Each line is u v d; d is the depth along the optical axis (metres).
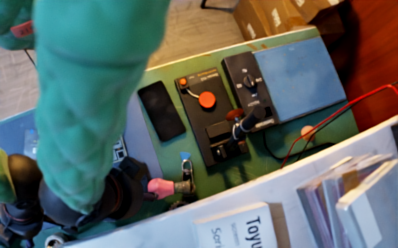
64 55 0.157
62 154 0.225
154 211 0.746
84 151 0.218
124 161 0.456
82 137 0.207
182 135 0.785
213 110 0.791
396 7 0.970
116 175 0.434
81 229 0.717
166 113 0.781
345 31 1.348
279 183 0.382
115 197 0.395
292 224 0.375
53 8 0.138
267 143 0.805
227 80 0.813
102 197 0.377
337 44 1.448
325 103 0.821
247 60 0.795
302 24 1.203
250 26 1.539
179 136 0.783
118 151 0.754
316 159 0.394
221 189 0.772
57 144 0.219
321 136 0.827
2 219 0.430
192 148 0.782
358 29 1.251
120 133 0.238
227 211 0.370
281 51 0.832
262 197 0.377
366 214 0.272
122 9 0.141
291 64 0.829
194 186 0.744
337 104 0.850
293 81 0.820
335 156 0.397
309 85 0.824
